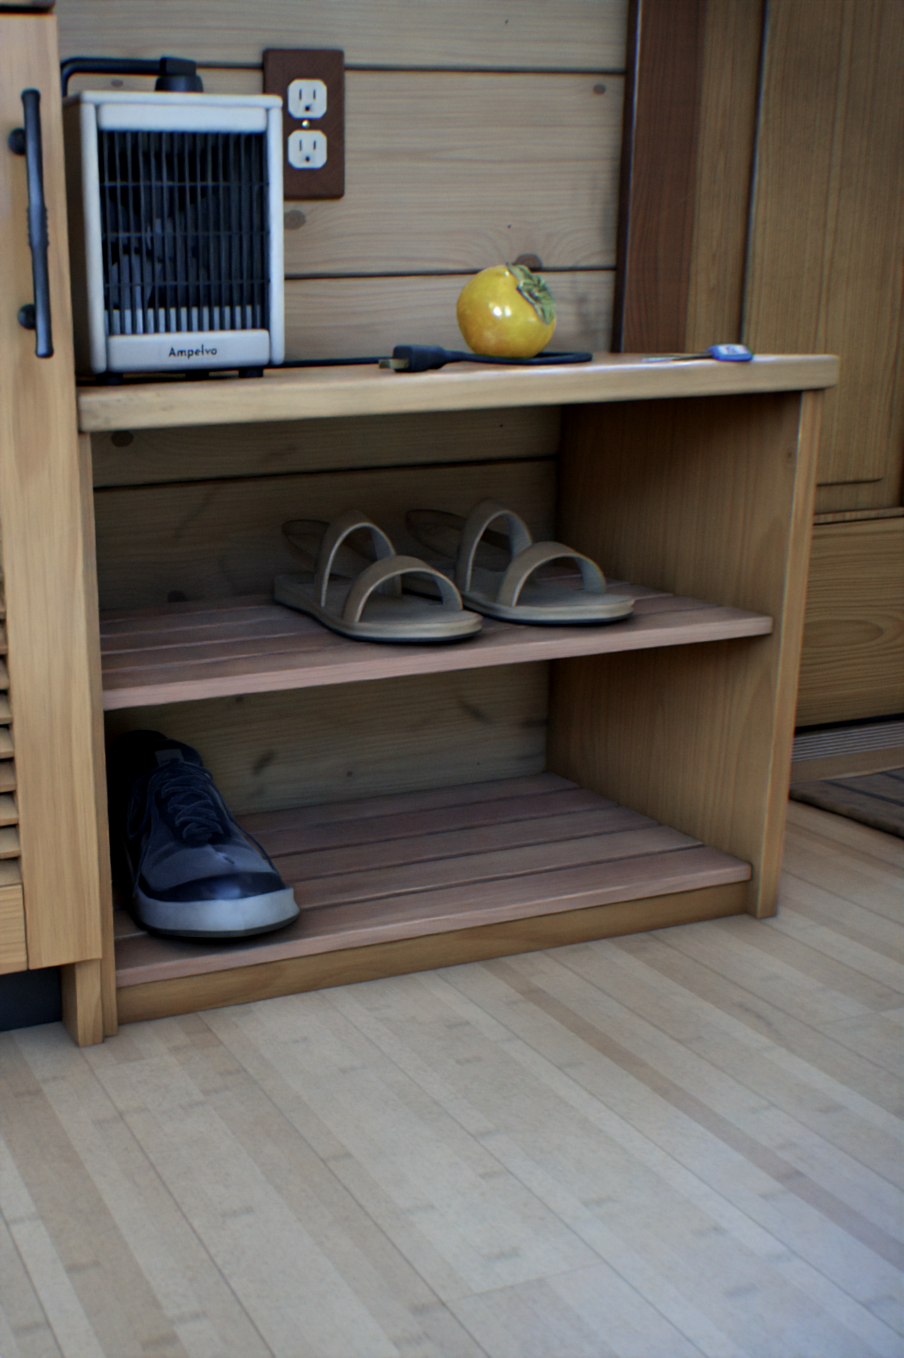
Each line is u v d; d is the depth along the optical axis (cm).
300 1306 76.2
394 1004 109.4
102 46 118.4
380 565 113.5
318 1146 90.9
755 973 112.2
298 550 122.3
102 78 119.0
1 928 98.1
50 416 90.2
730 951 116.1
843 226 156.6
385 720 142.4
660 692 130.2
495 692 145.4
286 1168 88.7
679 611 120.0
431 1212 83.8
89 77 118.7
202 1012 109.3
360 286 130.2
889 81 153.8
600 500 135.0
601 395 103.6
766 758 118.4
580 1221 82.4
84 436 94.1
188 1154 90.6
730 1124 91.6
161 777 118.6
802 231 155.2
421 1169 88.1
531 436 139.2
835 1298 75.3
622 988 110.5
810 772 159.0
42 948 99.4
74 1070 101.4
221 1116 94.8
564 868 123.2
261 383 97.0
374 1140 91.4
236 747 138.3
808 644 168.9
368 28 124.5
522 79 129.8
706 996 108.7
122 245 107.6
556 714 146.1
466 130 129.5
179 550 131.4
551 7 128.9
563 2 129.2
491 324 114.5
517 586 115.9
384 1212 84.0
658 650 129.7
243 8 121.0
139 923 113.1
